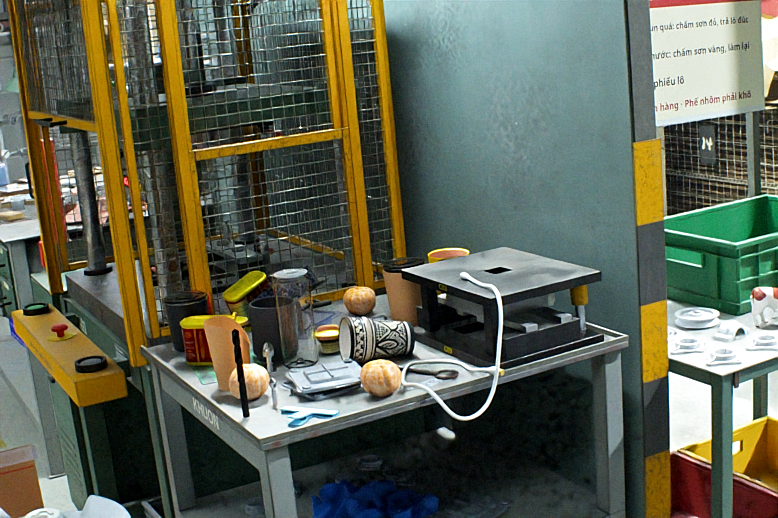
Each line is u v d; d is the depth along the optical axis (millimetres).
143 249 2233
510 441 2486
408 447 2479
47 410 3733
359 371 1907
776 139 5233
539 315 2001
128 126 2178
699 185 5808
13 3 2787
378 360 1846
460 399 2542
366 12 2696
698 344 2085
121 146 3268
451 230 2540
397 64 2611
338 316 2337
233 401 1876
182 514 2232
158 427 2314
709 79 2554
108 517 1911
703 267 2322
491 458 2377
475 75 2331
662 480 2098
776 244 2297
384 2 2609
